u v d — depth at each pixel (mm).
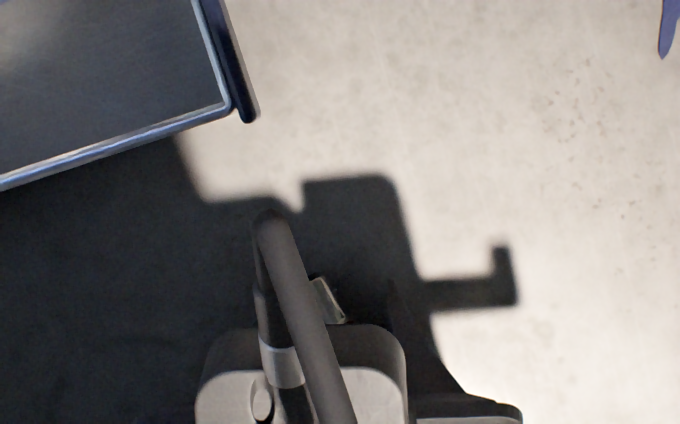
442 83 535
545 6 534
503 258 539
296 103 535
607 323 541
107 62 530
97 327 539
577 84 536
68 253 537
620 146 538
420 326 541
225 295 539
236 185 536
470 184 538
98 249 537
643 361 542
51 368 540
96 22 529
